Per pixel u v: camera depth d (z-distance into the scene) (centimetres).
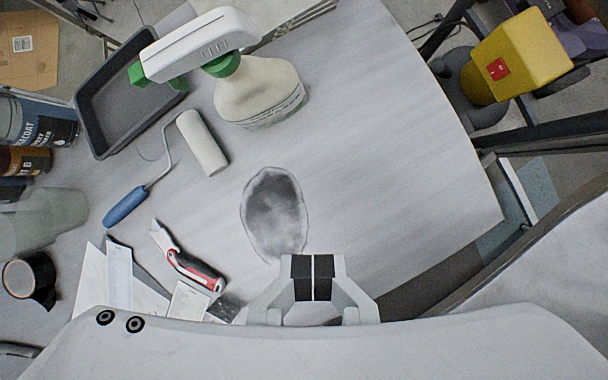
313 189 44.5
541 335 8.2
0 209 54.5
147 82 20.2
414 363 8.1
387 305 122.0
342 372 8.2
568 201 41.5
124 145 47.3
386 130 42.9
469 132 103.6
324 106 44.0
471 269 116.5
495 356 7.8
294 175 44.9
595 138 52.2
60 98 70.9
